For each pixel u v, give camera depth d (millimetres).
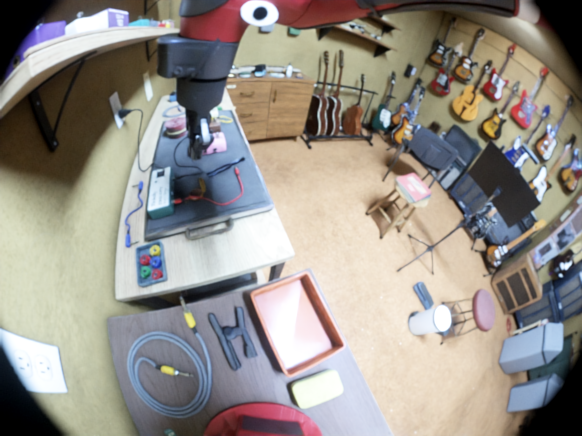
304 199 1595
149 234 354
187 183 459
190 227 396
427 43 1616
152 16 444
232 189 473
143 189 459
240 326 271
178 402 167
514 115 968
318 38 1426
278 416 184
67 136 165
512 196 568
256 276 742
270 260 411
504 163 567
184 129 571
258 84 1350
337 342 281
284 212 1476
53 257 122
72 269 164
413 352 915
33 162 81
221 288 694
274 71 1468
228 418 164
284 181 1687
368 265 1309
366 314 1078
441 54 1518
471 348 888
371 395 222
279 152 1948
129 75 414
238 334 264
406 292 1207
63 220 162
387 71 1994
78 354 96
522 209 510
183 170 486
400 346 946
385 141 2649
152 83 702
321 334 292
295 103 1643
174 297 660
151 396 155
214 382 210
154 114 745
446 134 2140
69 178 185
